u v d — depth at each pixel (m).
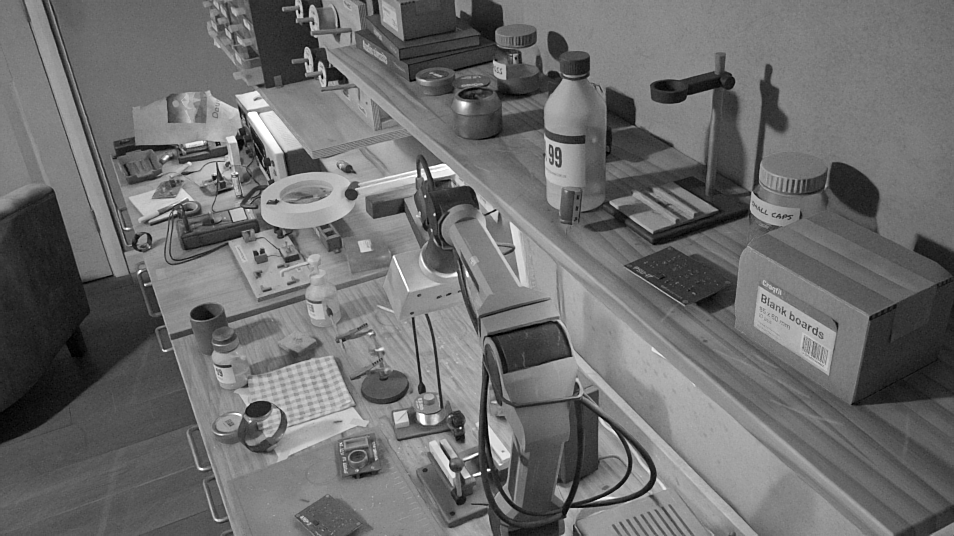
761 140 0.958
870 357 0.668
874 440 0.655
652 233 0.912
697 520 1.001
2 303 2.549
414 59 1.367
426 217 1.190
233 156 2.247
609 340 1.417
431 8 1.374
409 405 1.508
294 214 1.411
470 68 1.400
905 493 0.611
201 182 2.310
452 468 1.211
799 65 0.877
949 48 0.722
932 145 0.763
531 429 0.924
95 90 3.170
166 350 2.503
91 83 3.153
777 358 0.743
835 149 0.865
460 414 1.407
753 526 1.189
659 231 0.915
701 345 0.764
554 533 1.106
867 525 0.600
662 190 0.973
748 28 0.928
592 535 0.992
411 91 1.330
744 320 0.766
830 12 0.823
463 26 1.432
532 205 1.000
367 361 1.619
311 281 1.683
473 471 1.347
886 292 0.665
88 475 2.567
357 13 1.637
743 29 0.935
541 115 1.220
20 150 3.156
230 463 1.415
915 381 0.708
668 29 1.051
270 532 1.284
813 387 0.709
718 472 1.231
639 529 0.995
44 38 3.011
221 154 2.436
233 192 2.248
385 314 1.743
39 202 2.734
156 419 2.759
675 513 1.011
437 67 1.340
